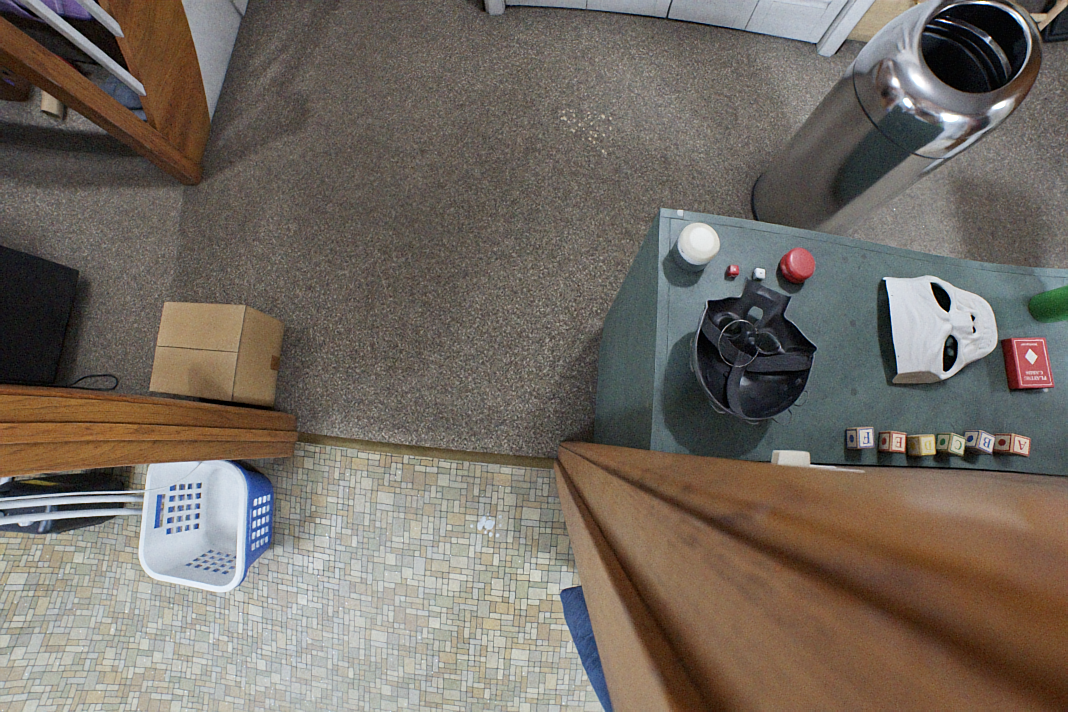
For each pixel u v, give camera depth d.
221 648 1.446
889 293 0.705
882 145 0.981
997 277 0.747
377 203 1.656
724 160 1.683
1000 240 1.655
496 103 1.711
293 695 1.428
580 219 1.646
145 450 0.856
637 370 0.868
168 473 1.323
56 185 1.680
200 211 1.660
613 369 1.201
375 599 1.480
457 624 1.471
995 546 0.051
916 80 0.853
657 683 0.118
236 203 1.663
